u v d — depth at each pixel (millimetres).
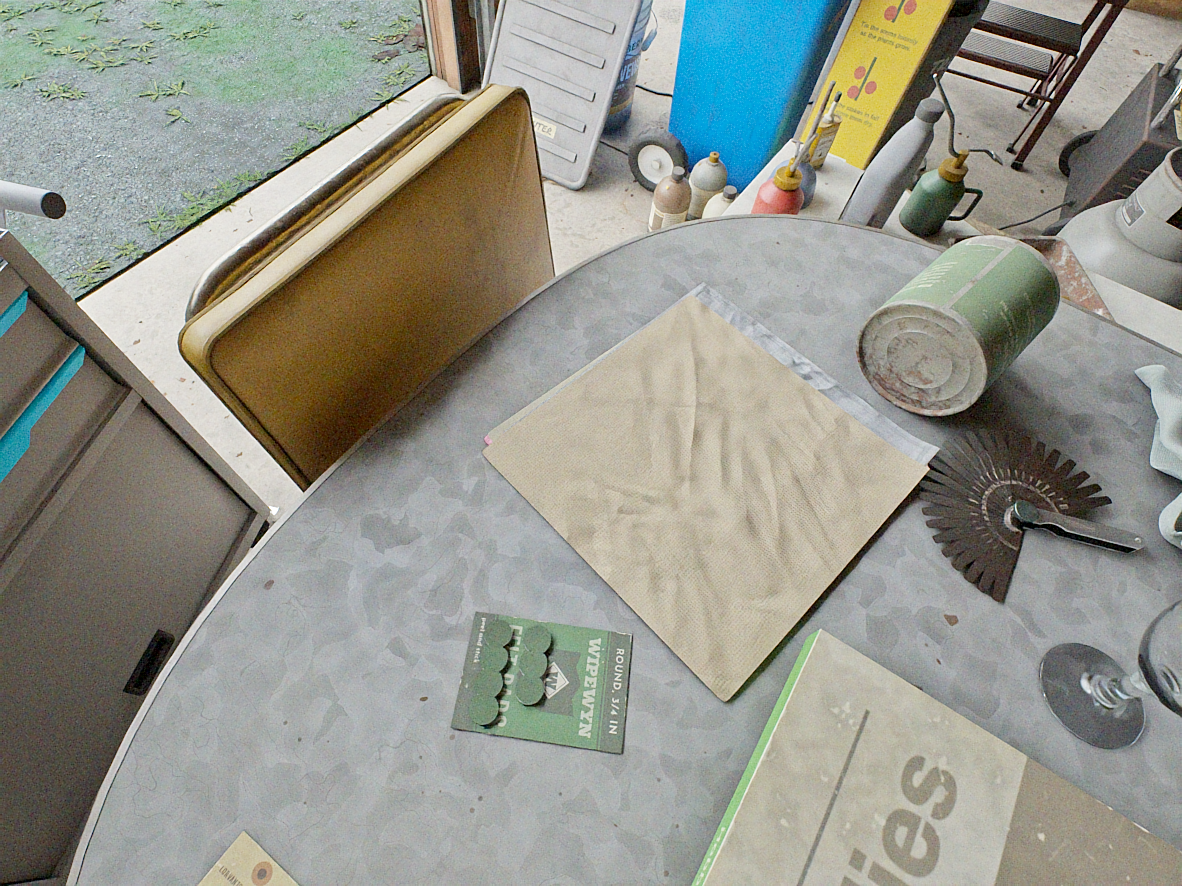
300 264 444
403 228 503
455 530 458
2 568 675
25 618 728
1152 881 343
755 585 443
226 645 411
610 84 1636
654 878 358
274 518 1199
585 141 1726
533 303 572
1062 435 525
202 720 388
